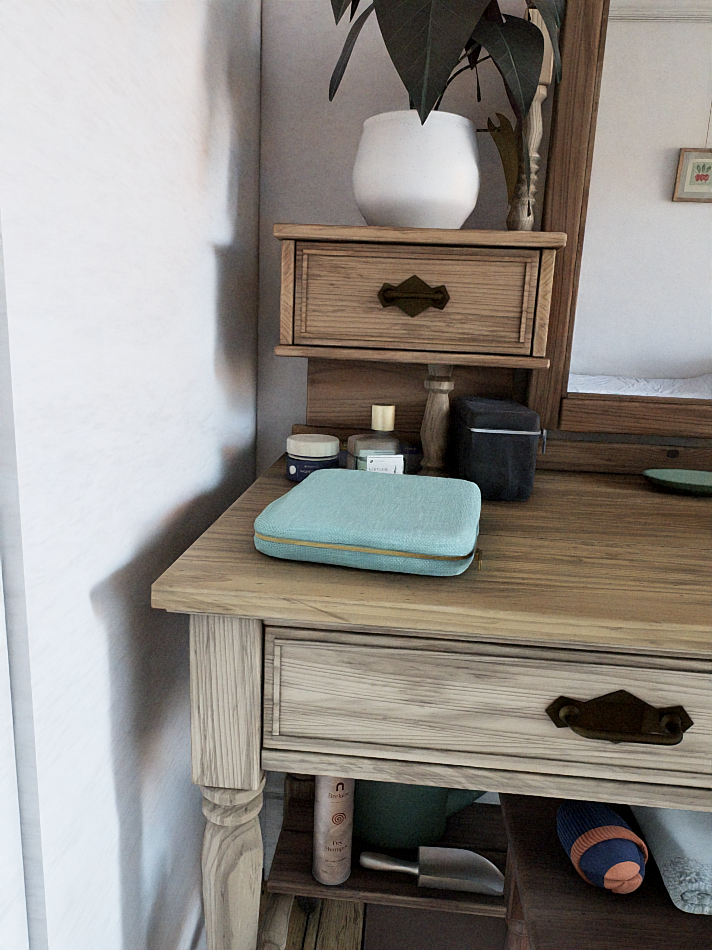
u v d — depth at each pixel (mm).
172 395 637
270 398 981
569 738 499
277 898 853
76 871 497
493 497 738
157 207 574
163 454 623
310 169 911
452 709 502
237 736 515
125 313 523
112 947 573
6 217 366
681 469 867
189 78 632
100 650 515
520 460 721
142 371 563
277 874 867
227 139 764
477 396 879
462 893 851
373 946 1018
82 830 503
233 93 777
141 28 521
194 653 504
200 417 727
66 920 486
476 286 706
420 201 713
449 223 743
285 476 815
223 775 523
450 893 850
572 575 527
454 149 705
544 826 648
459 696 499
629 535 638
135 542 570
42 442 415
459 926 1058
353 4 736
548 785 507
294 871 873
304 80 889
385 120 711
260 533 528
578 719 493
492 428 717
